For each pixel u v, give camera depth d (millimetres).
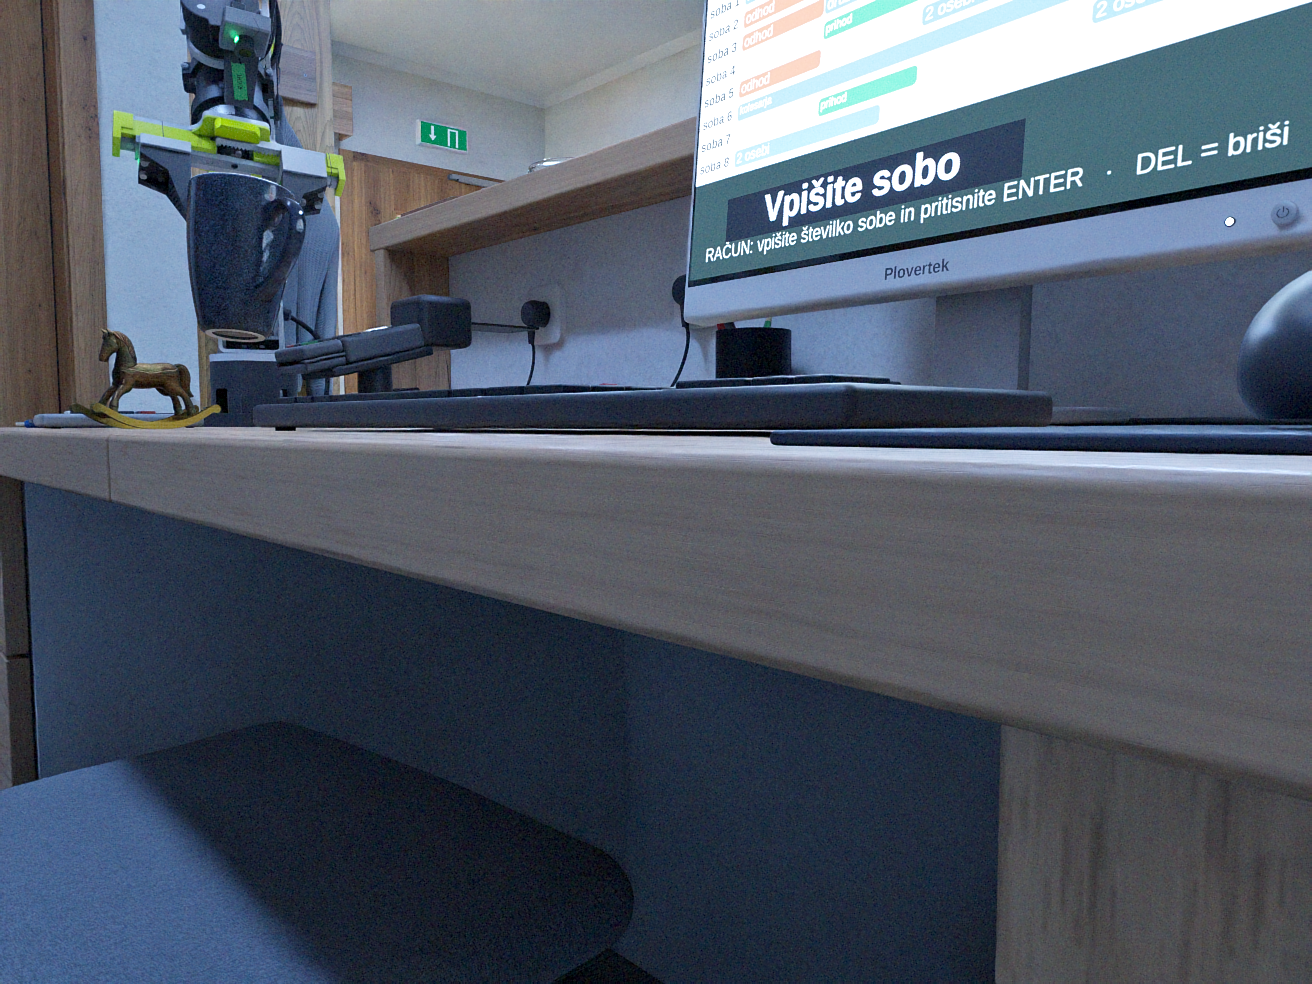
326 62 2481
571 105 5486
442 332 1076
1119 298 792
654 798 1265
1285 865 109
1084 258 553
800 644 135
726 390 307
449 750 1121
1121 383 794
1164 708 99
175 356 2257
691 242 835
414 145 5134
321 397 546
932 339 924
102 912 531
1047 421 362
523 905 544
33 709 849
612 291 1279
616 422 345
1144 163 527
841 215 698
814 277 719
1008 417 339
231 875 574
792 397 287
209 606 934
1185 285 754
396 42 4797
